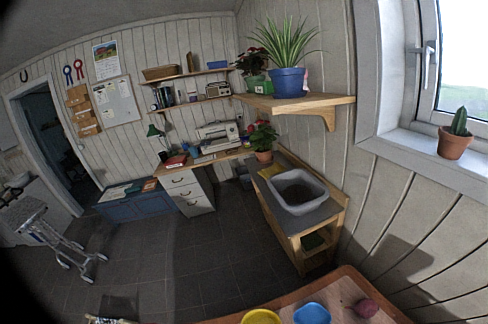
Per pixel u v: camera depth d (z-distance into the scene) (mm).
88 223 934
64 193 856
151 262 788
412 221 328
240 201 1672
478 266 147
